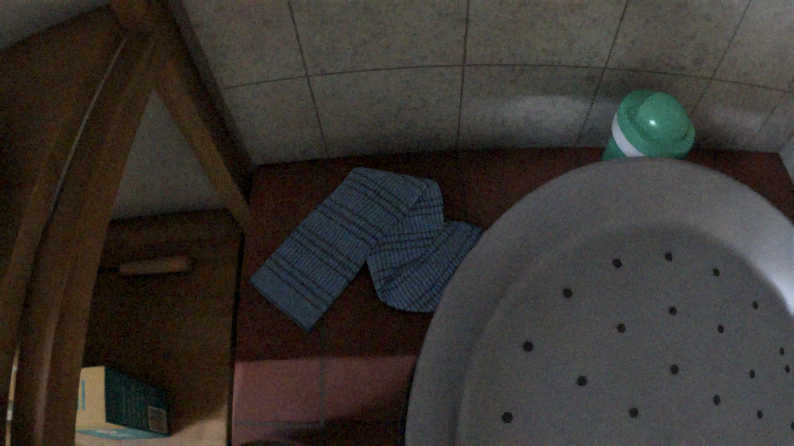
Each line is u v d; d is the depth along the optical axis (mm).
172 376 521
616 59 397
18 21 301
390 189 488
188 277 585
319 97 447
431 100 457
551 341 292
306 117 472
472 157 522
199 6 333
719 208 303
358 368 419
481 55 403
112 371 401
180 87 373
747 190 285
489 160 519
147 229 626
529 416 270
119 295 578
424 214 485
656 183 310
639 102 393
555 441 260
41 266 215
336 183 517
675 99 364
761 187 482
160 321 557
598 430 260
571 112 471
